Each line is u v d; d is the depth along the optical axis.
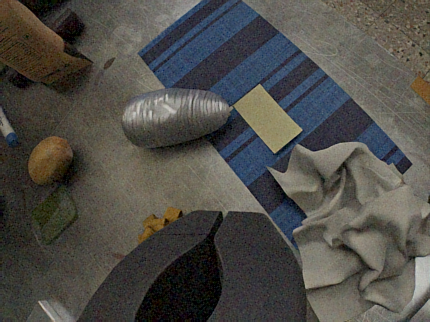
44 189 0.368
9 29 0.277
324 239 0.258
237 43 0.343
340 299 0.257
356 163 0.251
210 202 0.311
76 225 0.344
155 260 0.111
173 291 0.113
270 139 0.306
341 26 0.319
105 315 0.089
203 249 0.124
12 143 0.388
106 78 0.381
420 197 0.260
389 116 0.285
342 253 0.257
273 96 0.318
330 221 0.254
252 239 0.120
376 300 0.229
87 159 0.360
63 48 0.342
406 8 1.217
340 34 0.317
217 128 0.302
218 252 0.114
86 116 0.375
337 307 0.253
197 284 0.125
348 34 0.315
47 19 0.448
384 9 1.244
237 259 0.109
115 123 0.361
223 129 0.323
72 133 0.375
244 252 0.112
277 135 0.305
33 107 0.406
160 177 0.331
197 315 0.130
